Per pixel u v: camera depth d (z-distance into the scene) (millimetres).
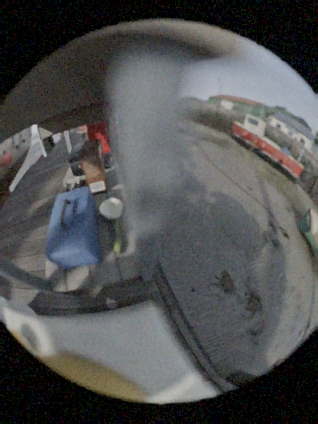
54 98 77
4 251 367
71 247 303
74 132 3692
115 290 552
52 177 1210
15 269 128
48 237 302
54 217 363
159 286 606
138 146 75
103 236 508
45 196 953
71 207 411
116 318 130
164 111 61
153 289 590
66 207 407
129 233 540
